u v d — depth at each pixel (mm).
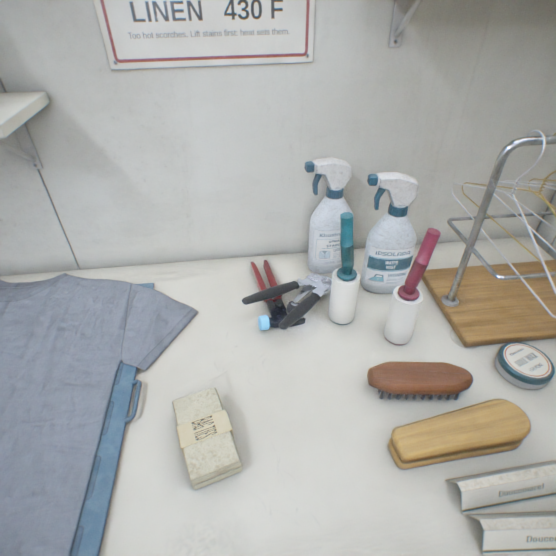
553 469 518
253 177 827
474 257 941
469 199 841
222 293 847
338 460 561
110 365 682
